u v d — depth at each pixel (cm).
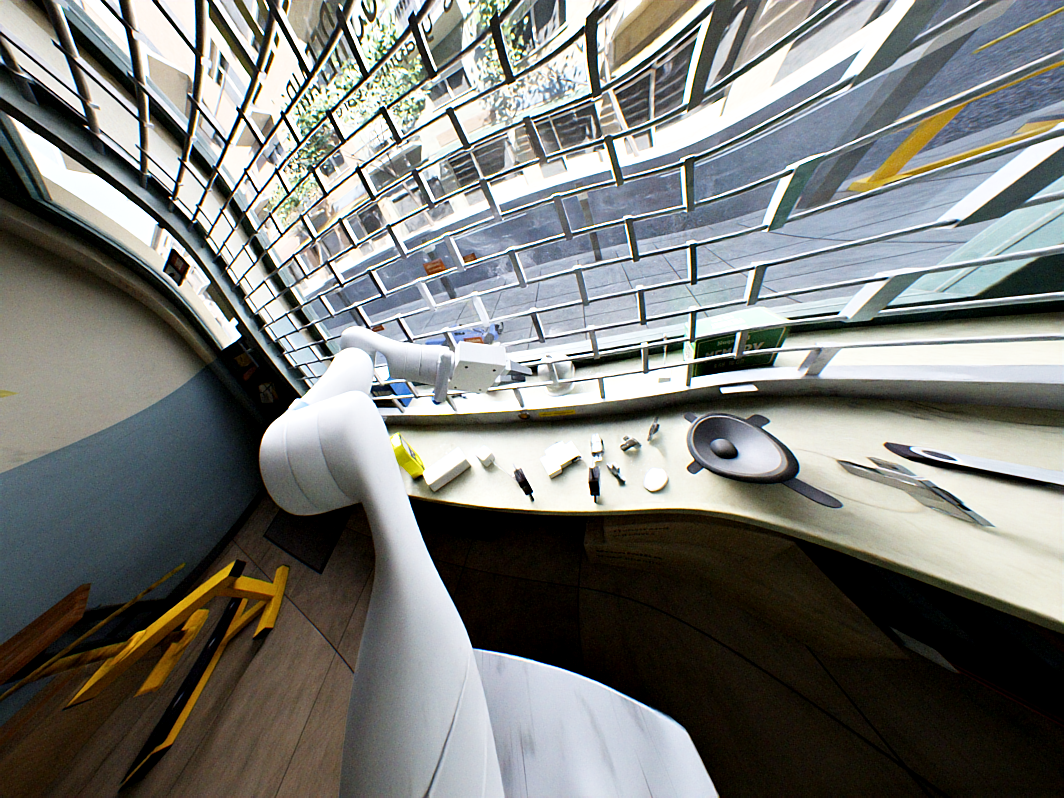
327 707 74.1
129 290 128.8
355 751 13.1
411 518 20.0
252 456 179.9
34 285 117.7
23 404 112.1
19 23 60.0
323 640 86.0
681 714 52.5
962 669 51.7
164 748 89.3
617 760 32.6
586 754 33.4
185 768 84.6
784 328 42.2
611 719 33.8
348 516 136.0
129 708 106.6
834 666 52.9
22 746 100.5
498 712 37.2
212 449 154.3
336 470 17.5
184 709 92.6
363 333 48.7
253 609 104.1
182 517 136.0
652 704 53.6
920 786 48.3
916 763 49.0
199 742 86.4
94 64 64.2
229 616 105.3
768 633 55.2
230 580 90.6
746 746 50.3
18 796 101.5
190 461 142.2
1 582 109.8
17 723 106.0
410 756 12.6
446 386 47.4
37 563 112.7
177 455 137.8
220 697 91.0
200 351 150.9
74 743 105.5
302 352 105.2
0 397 110.1
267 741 77.1
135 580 125.5
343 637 84.0
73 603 108.4
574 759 33.5
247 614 103.8
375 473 18.3
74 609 104.8
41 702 107.1
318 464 17.4
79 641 79.8
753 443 36.0
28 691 114.7
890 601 53.4
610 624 61.4
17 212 108.2
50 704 104.5
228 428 167.9
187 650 109.9
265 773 73.7
